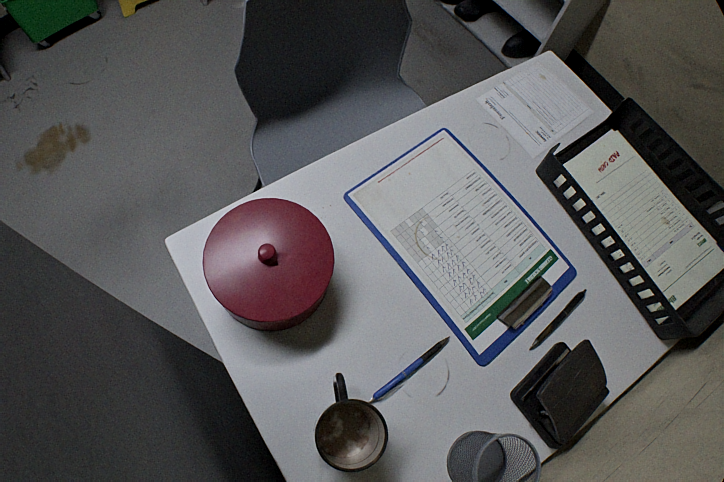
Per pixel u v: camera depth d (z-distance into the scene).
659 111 1.266
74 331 0.300
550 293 0.536
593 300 0.537
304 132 1.011
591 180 0.601
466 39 1.679
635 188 0.588
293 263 0.519
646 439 0.372
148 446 0.315
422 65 1.634
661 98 1.237
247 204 0.557
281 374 0.550
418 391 0.524
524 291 0.549
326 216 0.627
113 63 1.794
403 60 1.651
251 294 0.510
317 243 0.527
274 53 0.862
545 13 1.391
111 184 1.548
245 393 0.545
